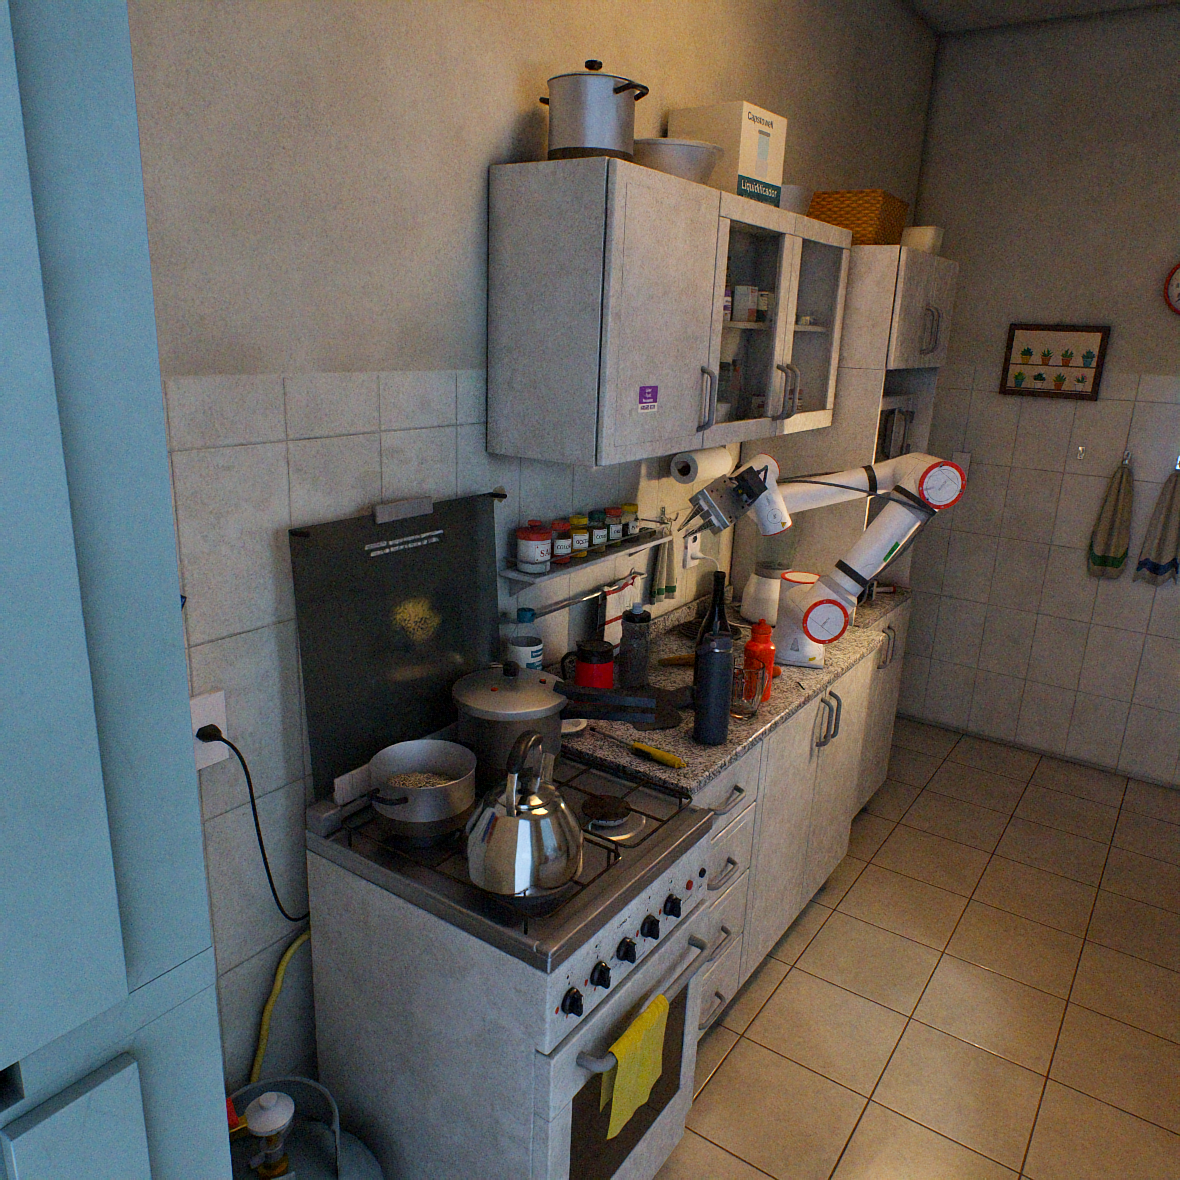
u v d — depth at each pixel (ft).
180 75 4.018
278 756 5.193
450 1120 5.015
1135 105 10.913
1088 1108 7.038
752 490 6.838
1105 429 11.787
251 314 4.524
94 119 1.261
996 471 12.636
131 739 1.483
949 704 13.682
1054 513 12.331
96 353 1.323
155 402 1.409
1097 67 11.047
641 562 8.172
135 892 1.543
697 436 6.581
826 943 8.824
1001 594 12.934
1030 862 10.342
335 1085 5.625
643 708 5.723
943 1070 7.347
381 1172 5.188
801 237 7.422
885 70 10.682
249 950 5.289
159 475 1.437
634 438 5.876
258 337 4.581
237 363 4.512
